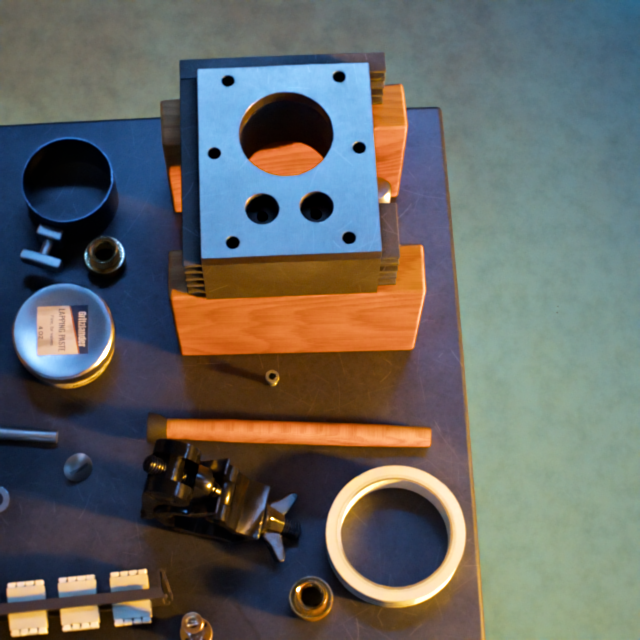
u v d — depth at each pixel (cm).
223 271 99.8
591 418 202.6
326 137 104.4
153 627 108.0
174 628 108.0
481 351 205.6
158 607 108.5
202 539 110.3
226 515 103.8
